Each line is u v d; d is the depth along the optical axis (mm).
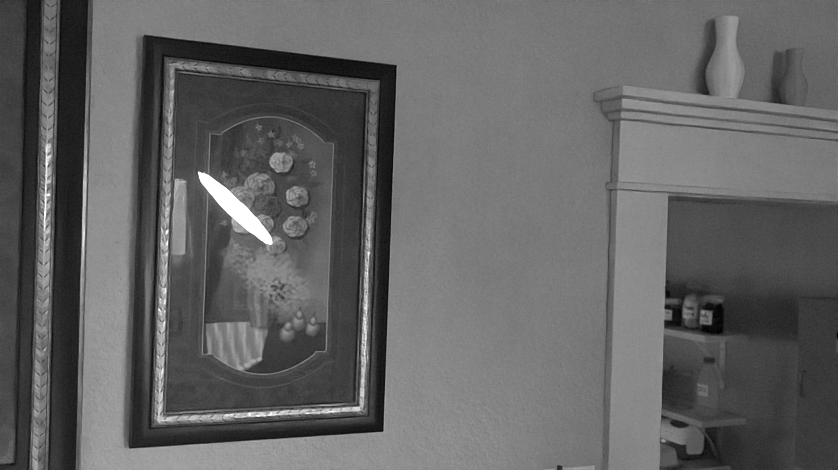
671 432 2882
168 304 1178
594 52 1485
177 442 1177
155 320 1168
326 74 1263
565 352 1470
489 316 1409
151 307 1166
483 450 1409
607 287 1504
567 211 1467
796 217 2610
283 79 1234
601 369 1501
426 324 1363
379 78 1295
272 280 1242
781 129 1609
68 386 1121
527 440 1442
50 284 1113
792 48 1600
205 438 1194
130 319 1182
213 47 1188
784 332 2641
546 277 1452
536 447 1450
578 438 1484
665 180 1524
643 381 1514
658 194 1521
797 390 2440
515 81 1422
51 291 1115
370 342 1298
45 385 1111
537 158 1442
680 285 3099
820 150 1676
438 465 1376
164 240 1168
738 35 1616
